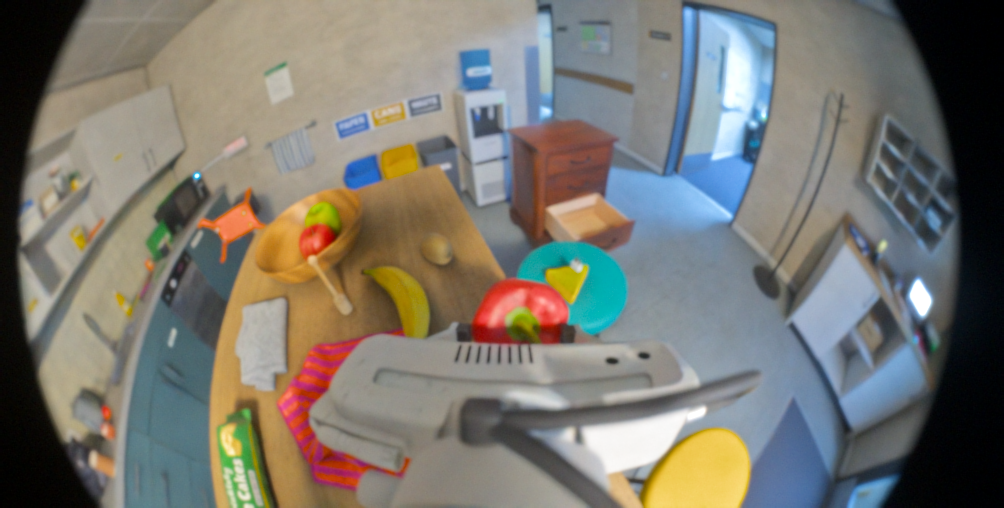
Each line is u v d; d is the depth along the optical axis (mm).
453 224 481
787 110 806
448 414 97
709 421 779
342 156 1861
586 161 1472
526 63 1916
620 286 678
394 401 99
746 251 1577
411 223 495
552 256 788
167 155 741
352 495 156
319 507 132
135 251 489
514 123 2263
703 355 1072
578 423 52
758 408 679
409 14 1349
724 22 1408
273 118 1390
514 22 1634
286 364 269
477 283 375
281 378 258
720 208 2053
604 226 1744
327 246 387
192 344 730
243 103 1166
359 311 348
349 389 103
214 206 1281
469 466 52
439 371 126
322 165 1826
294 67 1237
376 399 99
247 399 219
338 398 96
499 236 1978
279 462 163
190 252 925
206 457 367
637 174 2587
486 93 1670
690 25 1344
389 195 586
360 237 477
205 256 1099
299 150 1593
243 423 161
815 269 843
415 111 1880
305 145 1591
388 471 182
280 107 1371
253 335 270
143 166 465
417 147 2084
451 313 340
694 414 83
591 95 3165
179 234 921
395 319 336
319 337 314
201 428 472
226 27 646
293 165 1636
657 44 1790
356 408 93
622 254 1733
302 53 1199
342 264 424
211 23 510
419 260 418
